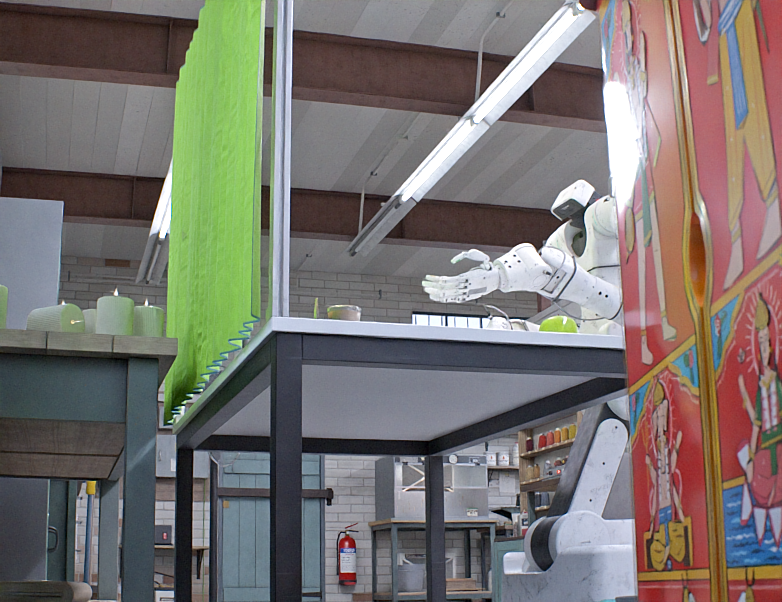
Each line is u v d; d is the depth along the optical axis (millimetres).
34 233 4421
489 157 7381
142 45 5463
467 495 9597
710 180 487
